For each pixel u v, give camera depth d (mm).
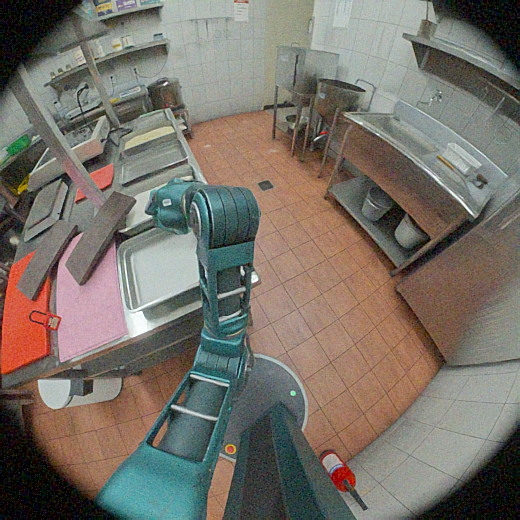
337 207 1655
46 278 363
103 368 537
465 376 667
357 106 1237
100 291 378
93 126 683
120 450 616
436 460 359
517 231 384
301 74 1290
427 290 883
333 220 1569
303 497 156
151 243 452
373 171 1102
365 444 717
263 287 1240
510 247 422
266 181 1801
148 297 384
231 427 623
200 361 261
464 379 654
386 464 507
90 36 406
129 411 762
